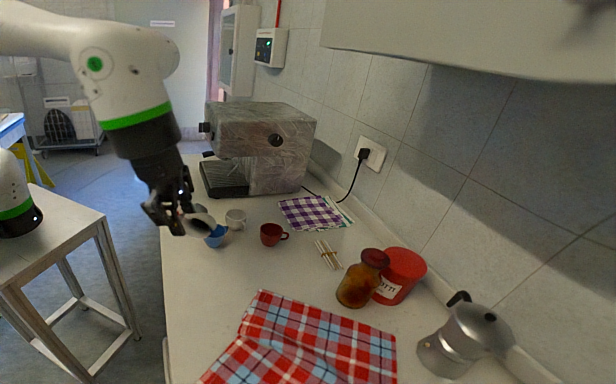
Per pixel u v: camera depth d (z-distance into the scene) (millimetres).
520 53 176
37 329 641
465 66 222
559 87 328
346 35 387
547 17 160
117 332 1243
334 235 743
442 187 548
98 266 1628
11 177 614
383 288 515
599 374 322
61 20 401
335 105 914
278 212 832
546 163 350
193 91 3306
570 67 153
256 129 757
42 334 660
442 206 549
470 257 482
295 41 1128
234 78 1641
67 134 2982
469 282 480
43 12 404
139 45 311
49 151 3149
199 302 530
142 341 1213
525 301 380
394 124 671
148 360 1129
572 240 327
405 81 617
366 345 445
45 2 2549
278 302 535
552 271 348
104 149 3274
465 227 495
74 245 708
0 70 2810
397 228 684
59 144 2957
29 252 622
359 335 464
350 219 806
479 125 453
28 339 1009
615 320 304
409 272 478
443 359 375
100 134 3253
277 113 812
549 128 343
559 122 332
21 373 993
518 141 387
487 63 201
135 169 393
